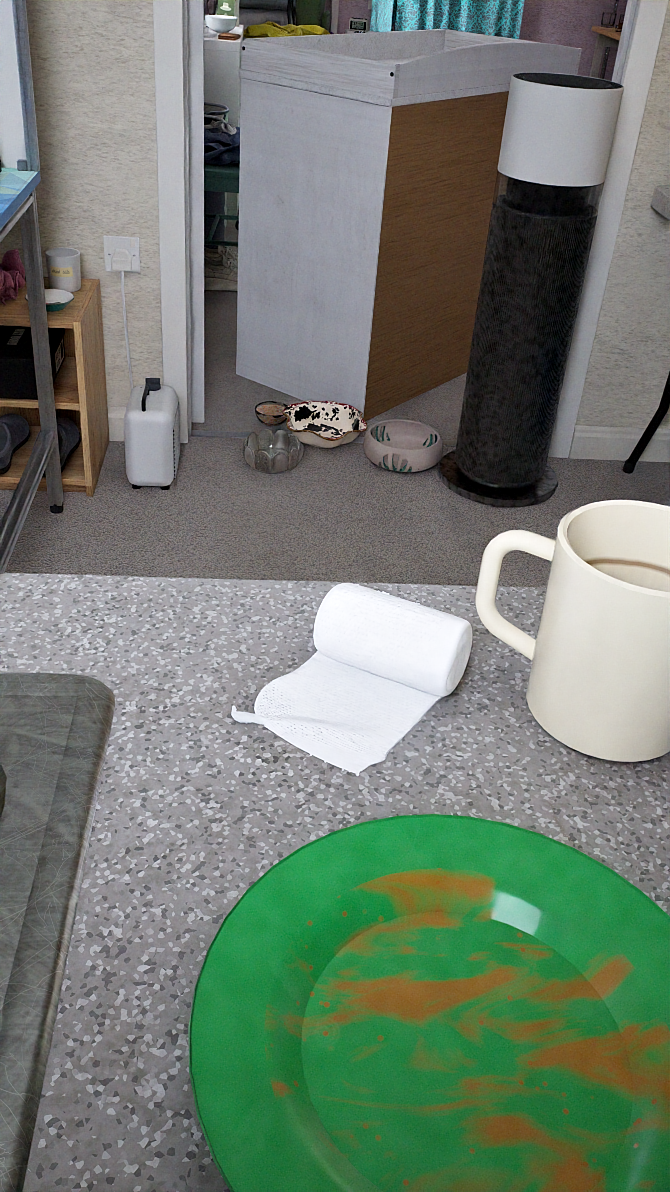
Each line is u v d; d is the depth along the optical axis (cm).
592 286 255.6
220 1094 30.5
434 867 38.7
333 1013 34.4
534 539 46.6
